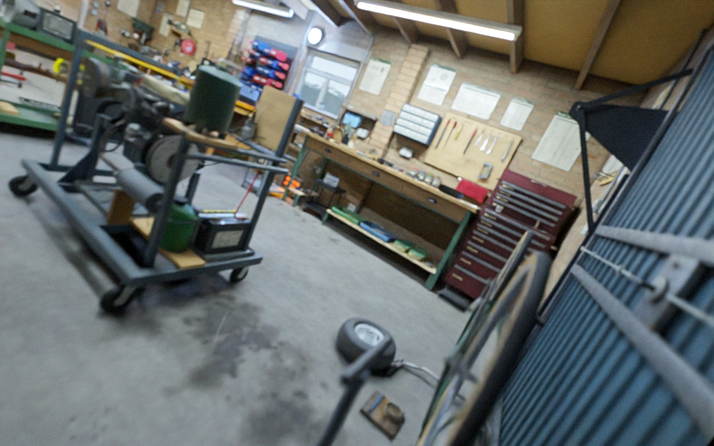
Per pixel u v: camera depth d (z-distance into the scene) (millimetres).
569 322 1401
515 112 3223
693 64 1779
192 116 1213
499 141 3267
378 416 1305
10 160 2064
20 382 899
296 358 1454
